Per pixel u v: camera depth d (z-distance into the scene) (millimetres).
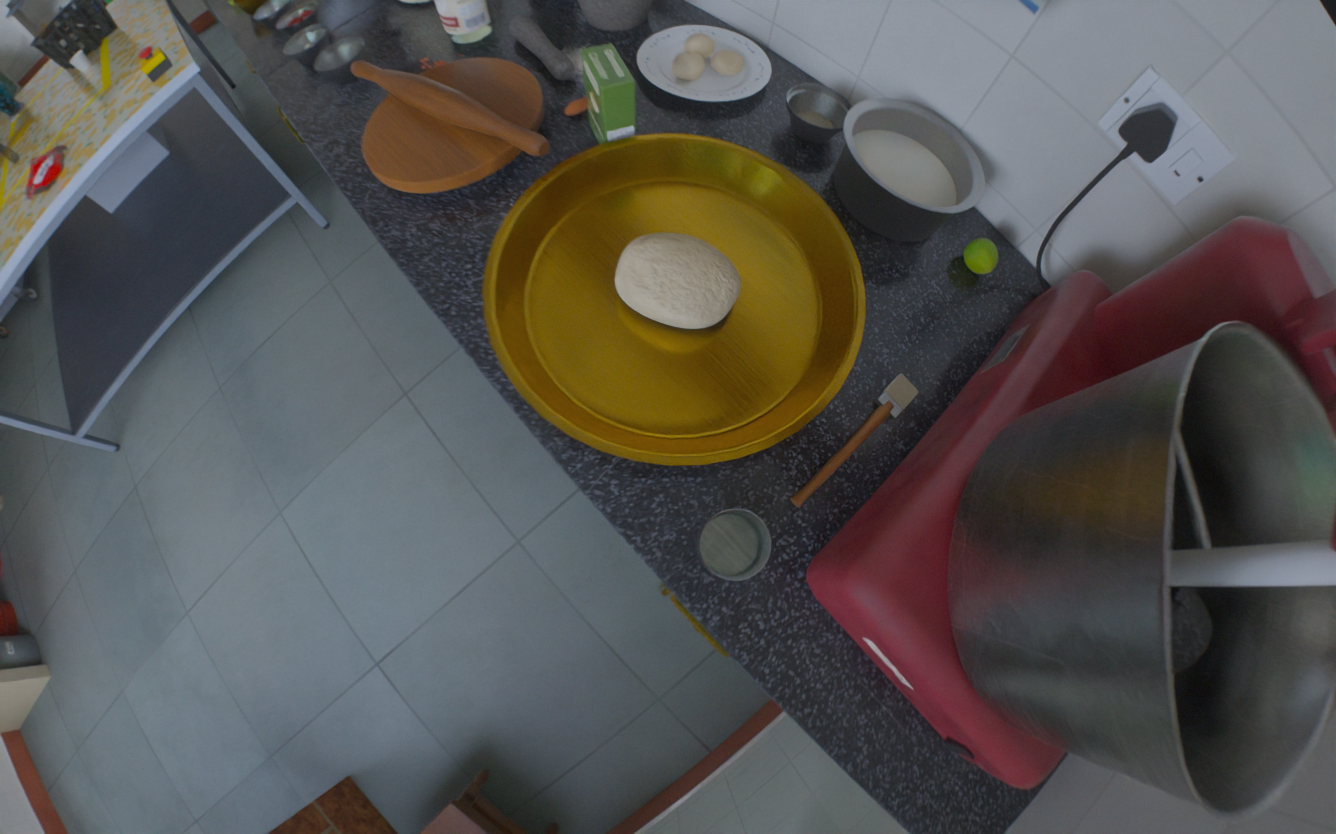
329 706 1134
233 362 1370
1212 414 210
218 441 1306
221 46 1858
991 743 269
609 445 392
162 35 781
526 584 1231
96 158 679
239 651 1156
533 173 510
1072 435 202
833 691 390
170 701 1098
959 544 267
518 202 445
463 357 1371
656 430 438
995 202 485
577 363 453
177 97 760
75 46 742
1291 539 164
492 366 456
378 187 509
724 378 450
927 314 474
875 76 489
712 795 946
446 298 473
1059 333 336
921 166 477
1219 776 127
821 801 682
